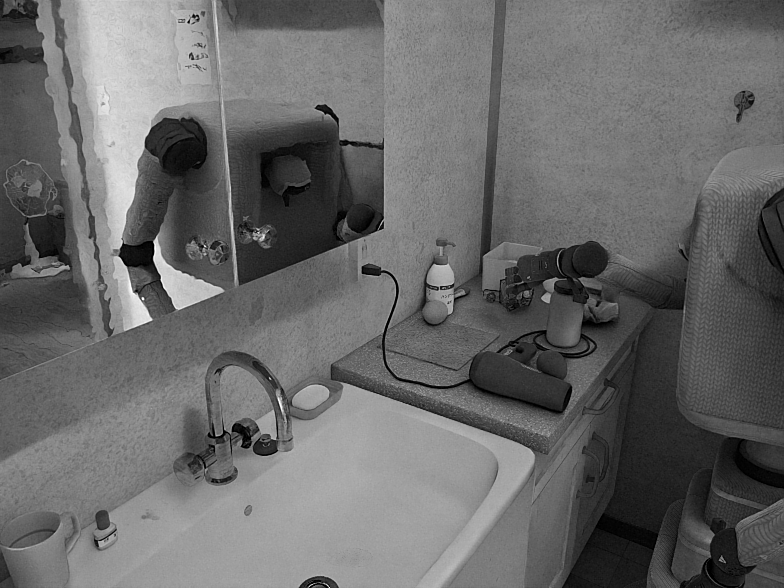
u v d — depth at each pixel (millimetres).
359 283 1477
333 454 1268
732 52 1530
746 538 1029
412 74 1478
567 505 1585
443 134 1650
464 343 1533
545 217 1908
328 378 1454
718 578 1089
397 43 1405
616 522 2076
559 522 1553
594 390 1400
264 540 1127
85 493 984
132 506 1032
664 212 1721
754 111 1541
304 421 1263
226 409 1202
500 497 1057
